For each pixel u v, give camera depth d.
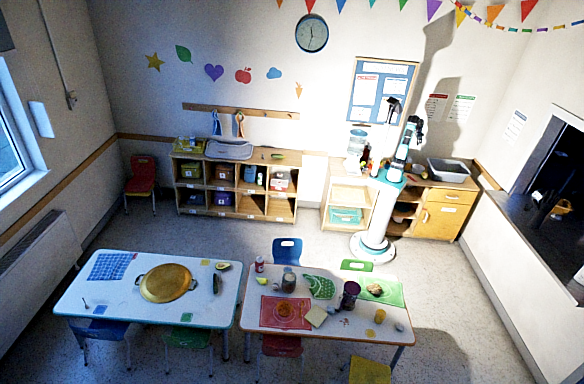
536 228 2.610
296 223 3.847
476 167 3.558
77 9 2.833
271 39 3.040
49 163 2.665
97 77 3.209
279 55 3.117
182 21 2.989
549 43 2.707
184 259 2.609
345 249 3.554
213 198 3.950
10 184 2.431
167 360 2.324
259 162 3.366
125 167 3.912
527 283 2.709
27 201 2.472
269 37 3.032
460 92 3.234
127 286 2.359
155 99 3.418
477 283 3.301
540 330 2.535
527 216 2.750
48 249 2.567
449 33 2.944
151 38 3.084
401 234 3.784
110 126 3.521
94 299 2.251
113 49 3.155
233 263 2.615
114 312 2.183
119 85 3.352
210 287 2.408
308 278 2.543
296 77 3.225
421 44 3.006
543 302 2.531
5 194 2.367
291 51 3.091
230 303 2.310
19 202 2.398
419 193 3.604
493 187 3.238
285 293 2.416
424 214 3.541
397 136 3.527
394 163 2.966
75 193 3.033
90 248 3.282
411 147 3.593
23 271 2.334
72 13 2.775
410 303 3.036
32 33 2.377
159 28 3.031
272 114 3.433
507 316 2.893
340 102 3.346
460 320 2.927
